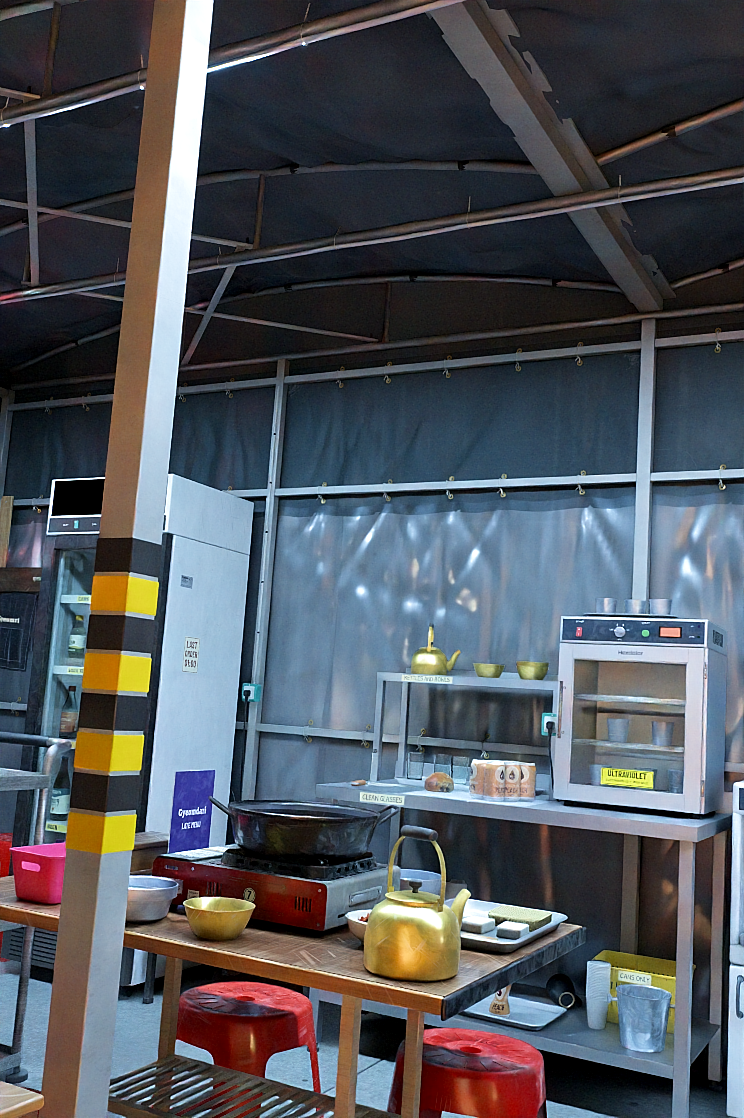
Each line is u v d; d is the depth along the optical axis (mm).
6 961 4290
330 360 4605
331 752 4298
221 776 4350
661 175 3159
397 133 2904
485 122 2844
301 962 1578
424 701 4149
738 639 3650
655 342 3877
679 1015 2931
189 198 1465
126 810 1345
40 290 4051
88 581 4490
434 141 2972
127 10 2774
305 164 3445
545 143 2819
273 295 4793
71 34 2912
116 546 1367
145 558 1378
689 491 3784
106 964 1312
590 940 3709
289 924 1771
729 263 3793
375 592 4335
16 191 3734
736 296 3818
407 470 4346
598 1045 3057
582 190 3057
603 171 3129
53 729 4306
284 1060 3343
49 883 1855
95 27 2858
